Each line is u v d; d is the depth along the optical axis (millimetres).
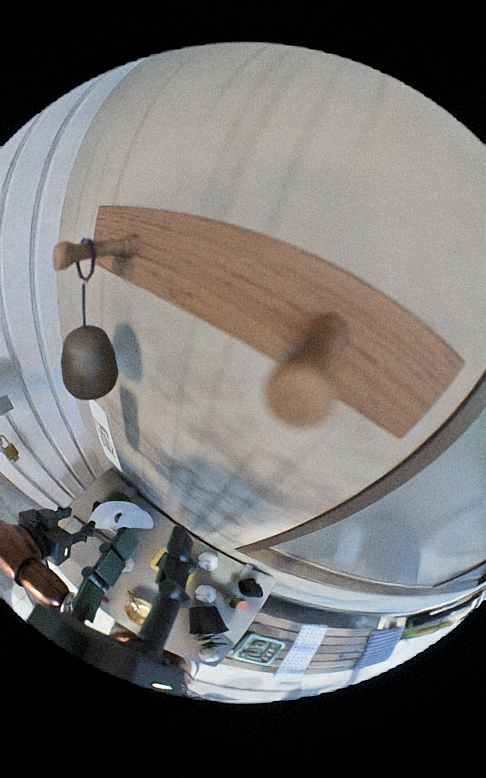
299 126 69
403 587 297
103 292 220
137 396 274
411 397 105
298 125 68
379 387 113
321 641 371
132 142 110
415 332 91
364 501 171
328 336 89
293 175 92
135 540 165
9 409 191
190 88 58
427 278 85
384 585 321
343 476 174
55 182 148
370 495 164
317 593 459
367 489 164
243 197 112
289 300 118
